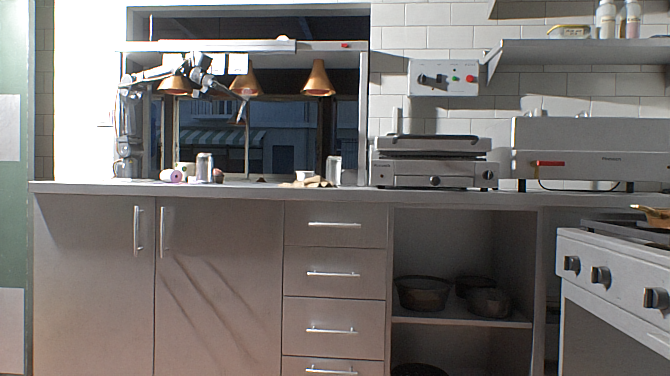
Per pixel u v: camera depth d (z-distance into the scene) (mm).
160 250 1451
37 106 2033
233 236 1428
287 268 1416
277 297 1421
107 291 1470
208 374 1447
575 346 1238
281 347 1431
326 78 1917
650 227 1038
